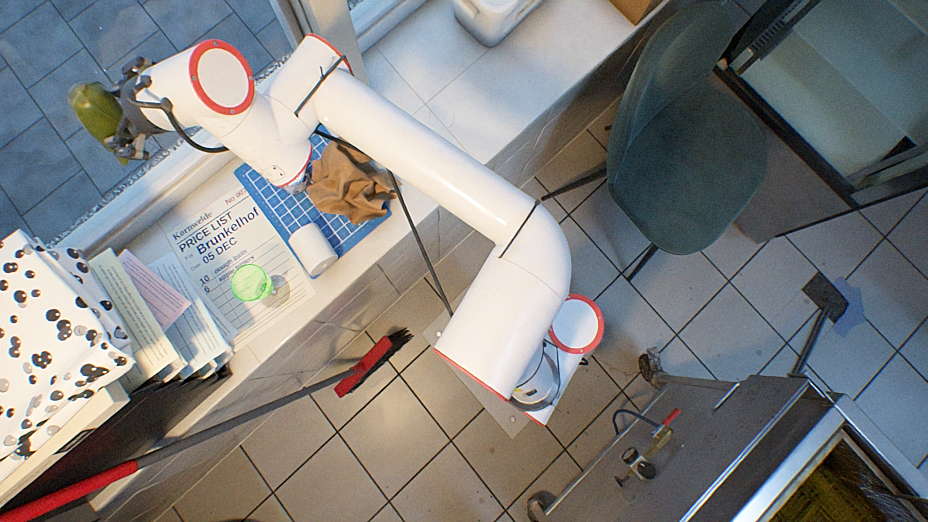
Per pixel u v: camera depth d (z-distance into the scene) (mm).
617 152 1217
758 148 1418
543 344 658
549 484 1694
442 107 1072
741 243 1857
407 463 1705
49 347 593
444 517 1673
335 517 1672
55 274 621
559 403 1745
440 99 1075
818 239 1862
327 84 619
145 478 1113
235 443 1659
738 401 1010
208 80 527
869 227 1871
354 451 1712
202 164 998
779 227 1664
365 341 1784
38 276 615
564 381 951
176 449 895
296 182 984
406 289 1792
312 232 950
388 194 1005
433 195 632
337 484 1692
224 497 1683
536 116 1069
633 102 1131
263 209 1023
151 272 798
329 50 627
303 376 1616
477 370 553
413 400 1745
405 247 1232
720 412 1028
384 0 1050
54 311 606
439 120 1066
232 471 1698
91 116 674
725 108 1430
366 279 1190
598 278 1830
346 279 999
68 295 618
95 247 964
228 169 1043
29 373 592
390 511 1676
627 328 1795
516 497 1685
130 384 711
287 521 1669
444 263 1839
